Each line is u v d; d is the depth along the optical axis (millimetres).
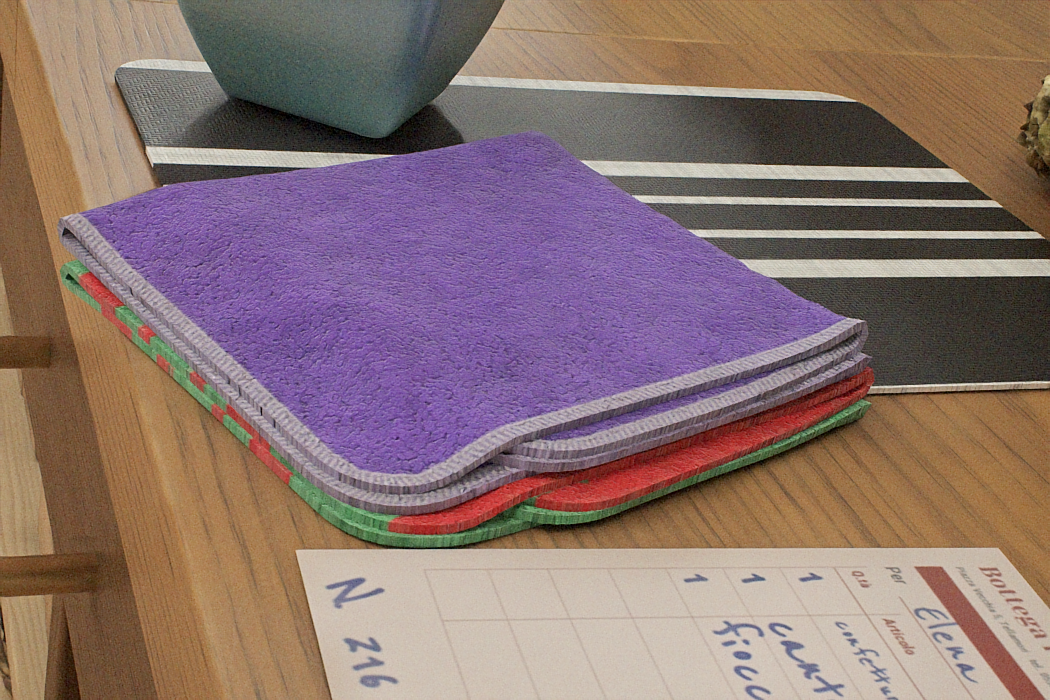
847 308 445
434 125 504
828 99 591
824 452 382
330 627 294
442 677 288
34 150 510
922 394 415
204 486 326
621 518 343
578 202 429
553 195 430
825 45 653
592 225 418
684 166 512
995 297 469
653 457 353
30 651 975
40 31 514
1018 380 426
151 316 365
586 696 291
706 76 596
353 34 453
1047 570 356
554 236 409
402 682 285
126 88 483
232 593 300
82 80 488
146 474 342
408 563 314
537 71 568
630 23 633
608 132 525
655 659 304
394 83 459
